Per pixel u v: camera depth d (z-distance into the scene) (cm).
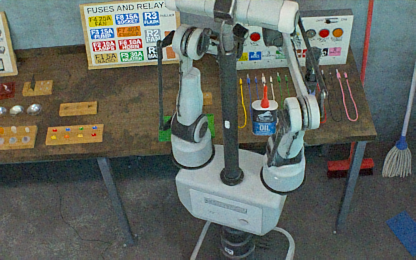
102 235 315.9
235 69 165.3
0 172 347.5
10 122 253.3
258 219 210.4
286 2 147.2
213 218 221.8
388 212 316.1
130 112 253.4
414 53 291.3
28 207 330.0
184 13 266.1
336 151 345.8
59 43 276.7
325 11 245.9
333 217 316.2
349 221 314.0
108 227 319.1
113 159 350.1
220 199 208.9
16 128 247.8
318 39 254.1
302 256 301.8
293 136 170.9
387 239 305.2
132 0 257.6
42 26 267.7
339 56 262.7
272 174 197.9
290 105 157.9
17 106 256.5
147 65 272.3
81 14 260.1
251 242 249.8
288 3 146.8
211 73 266.7
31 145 241.8
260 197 202.8
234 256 250.6
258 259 275.8
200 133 201.0
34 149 242.4
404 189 325.3
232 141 189.5
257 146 241.3
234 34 214.1
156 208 325.9
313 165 339.9
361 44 285.4
